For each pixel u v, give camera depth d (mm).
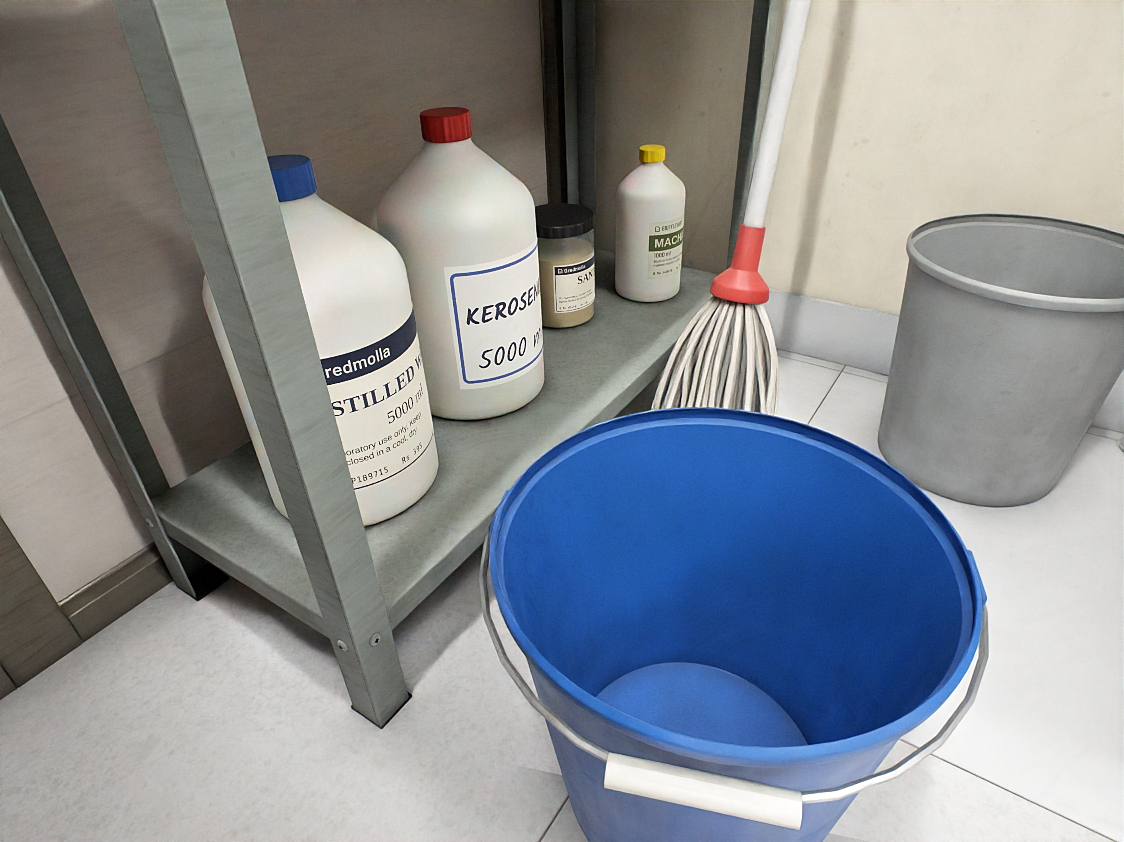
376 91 854
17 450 639
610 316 1029
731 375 830
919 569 457
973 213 930
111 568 746
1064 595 726
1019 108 849
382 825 558
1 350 606
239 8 690
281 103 755
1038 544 787
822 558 547
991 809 553
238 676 678
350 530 516
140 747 620
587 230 938
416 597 618
